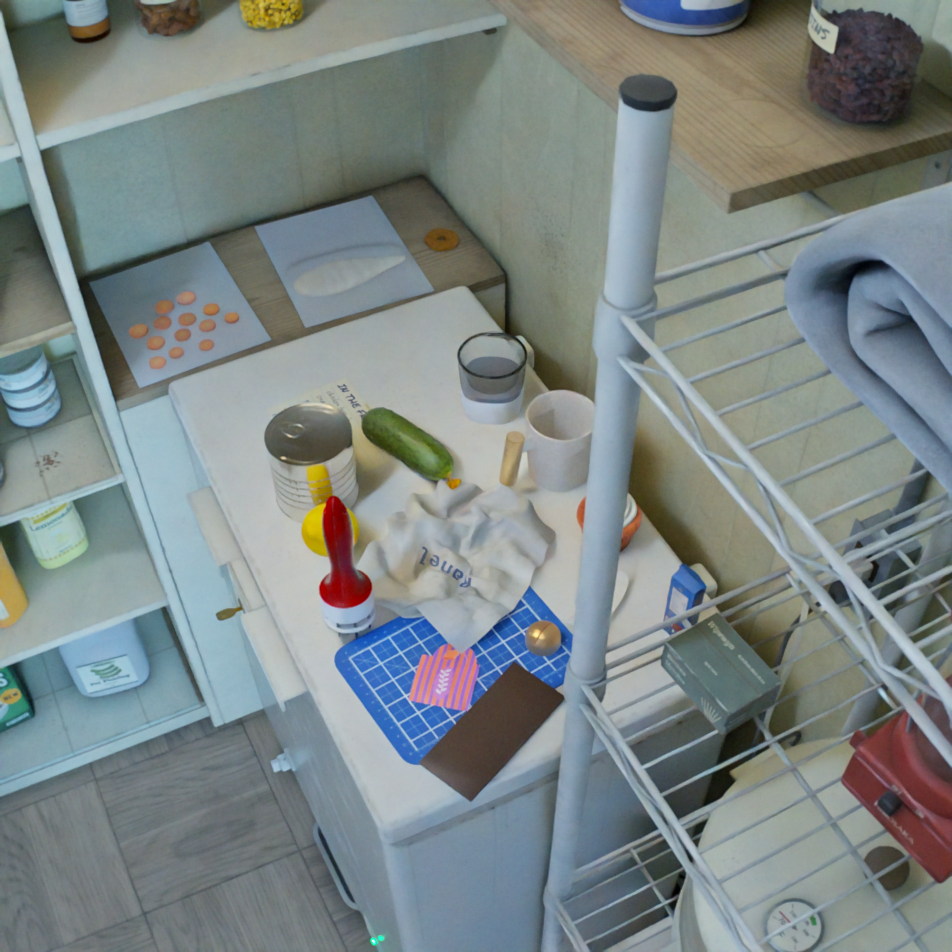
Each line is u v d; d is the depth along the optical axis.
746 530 1.450
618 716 1.289
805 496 1.299
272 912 2.074
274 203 1.919
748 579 1.489
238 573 1.434
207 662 2.165
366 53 1.443
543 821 1.379
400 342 1.677
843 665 1.346
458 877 1.386
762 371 1.289
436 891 1.388
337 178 1.941
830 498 1.254
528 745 1.265
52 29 1.492
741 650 0.867
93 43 1.459
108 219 1.793
